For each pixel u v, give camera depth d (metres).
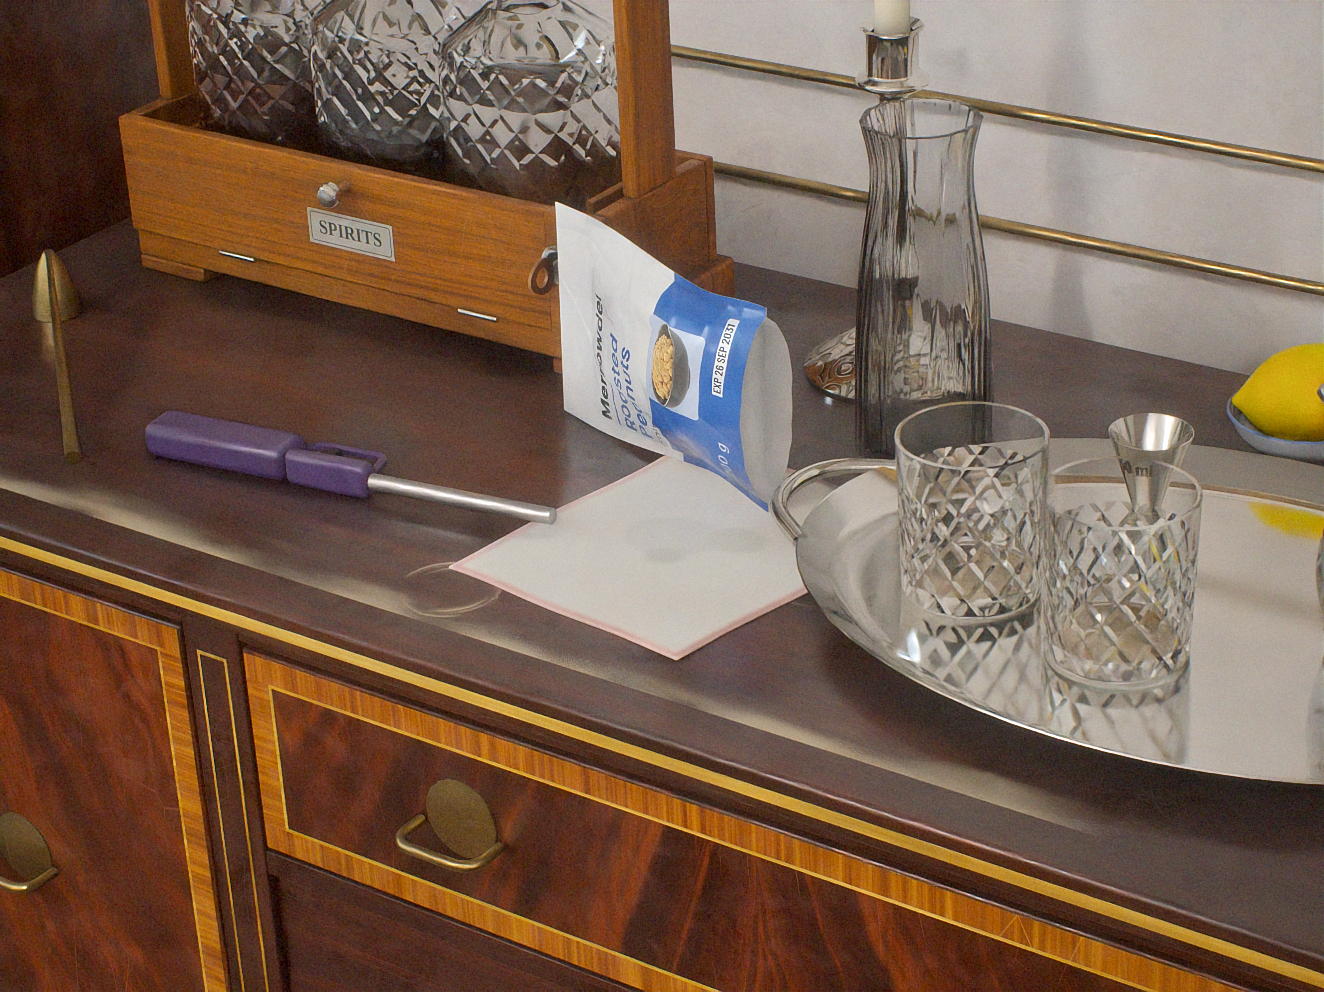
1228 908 1.324
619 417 1.756
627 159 1.796
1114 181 1.851
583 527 1.673
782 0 1.940
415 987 1.703
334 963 1.738
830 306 1.932
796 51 1.950
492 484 1.729
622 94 1.778
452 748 1.590
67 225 2.157
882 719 1.479
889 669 1.521
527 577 1.624
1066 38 1.829
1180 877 1.347
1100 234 1.872
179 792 1.747
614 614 1.583
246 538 1.683
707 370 1.642
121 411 1.841
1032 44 1.845
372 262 1.898
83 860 1.833
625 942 1.574
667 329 1.660
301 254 1.933
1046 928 1.397
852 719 1.480
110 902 1.834
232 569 1.651
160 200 1.990
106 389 1.871
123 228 2.112
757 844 1.486
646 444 1.749
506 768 1.572
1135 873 1.351
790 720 1.482
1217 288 1.839
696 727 1.481
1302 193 1.779
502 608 1.597
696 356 1.646
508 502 1.674
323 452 1.777
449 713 1.587
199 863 1.764
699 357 1.645
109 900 1.834
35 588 1.747
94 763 1.785
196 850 1.760
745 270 1.991
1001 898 1.413
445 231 1.850
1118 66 1.816
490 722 1.567
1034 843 1.376
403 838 1.605
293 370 1.883
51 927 1.883
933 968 1.451
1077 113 1.846
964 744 1.455
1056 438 1.699
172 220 1.991
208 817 1.745
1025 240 1.907
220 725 1.698
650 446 1.746
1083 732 1.451
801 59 1.950
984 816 1.398
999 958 1.423
